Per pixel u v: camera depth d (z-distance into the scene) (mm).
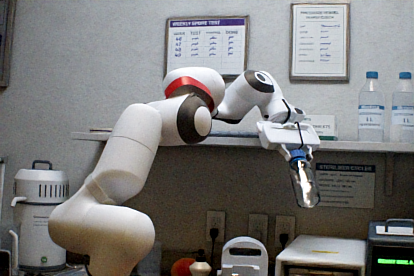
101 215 1059
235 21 2028
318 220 1910
